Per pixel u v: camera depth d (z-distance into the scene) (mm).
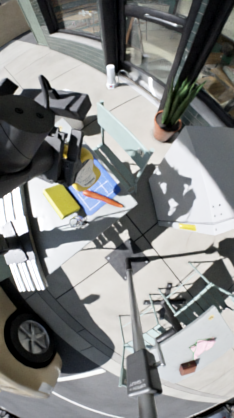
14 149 85
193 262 1286
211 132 462
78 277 1287
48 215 568
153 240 1297
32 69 1412
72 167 212
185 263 1287
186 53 508
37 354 802
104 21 517
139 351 262
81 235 564
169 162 727
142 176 1320
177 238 1296
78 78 1380
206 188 454
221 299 824
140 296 1277
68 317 1269
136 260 1283
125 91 1362
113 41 828
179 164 617
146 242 1297
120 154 1329
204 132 462
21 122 74
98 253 1296
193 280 1279
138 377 179
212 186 454
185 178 594
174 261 1288
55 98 127
